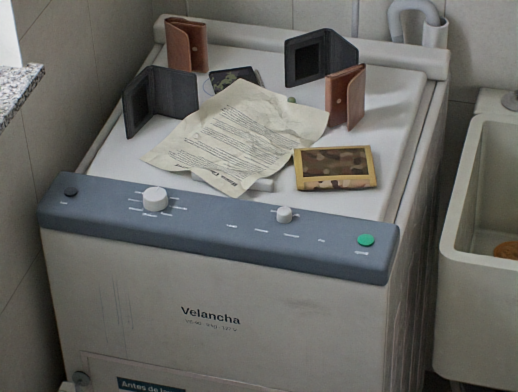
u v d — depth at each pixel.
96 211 1.985
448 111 2.509
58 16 2.098
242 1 2.482
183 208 1.984
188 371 2.149
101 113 2.364
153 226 1.954
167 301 2.052
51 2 2.062
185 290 2.023
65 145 2.216
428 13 2.329
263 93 2.226
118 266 2.032
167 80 2.151
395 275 1.974
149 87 2.162
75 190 2.021
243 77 2.269
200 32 2.251
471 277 2.069
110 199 2.007
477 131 2.327
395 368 2.185
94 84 2.306
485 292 2.082
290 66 2.229
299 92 2.251
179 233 1.943
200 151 2.120
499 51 2.389
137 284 2.046
